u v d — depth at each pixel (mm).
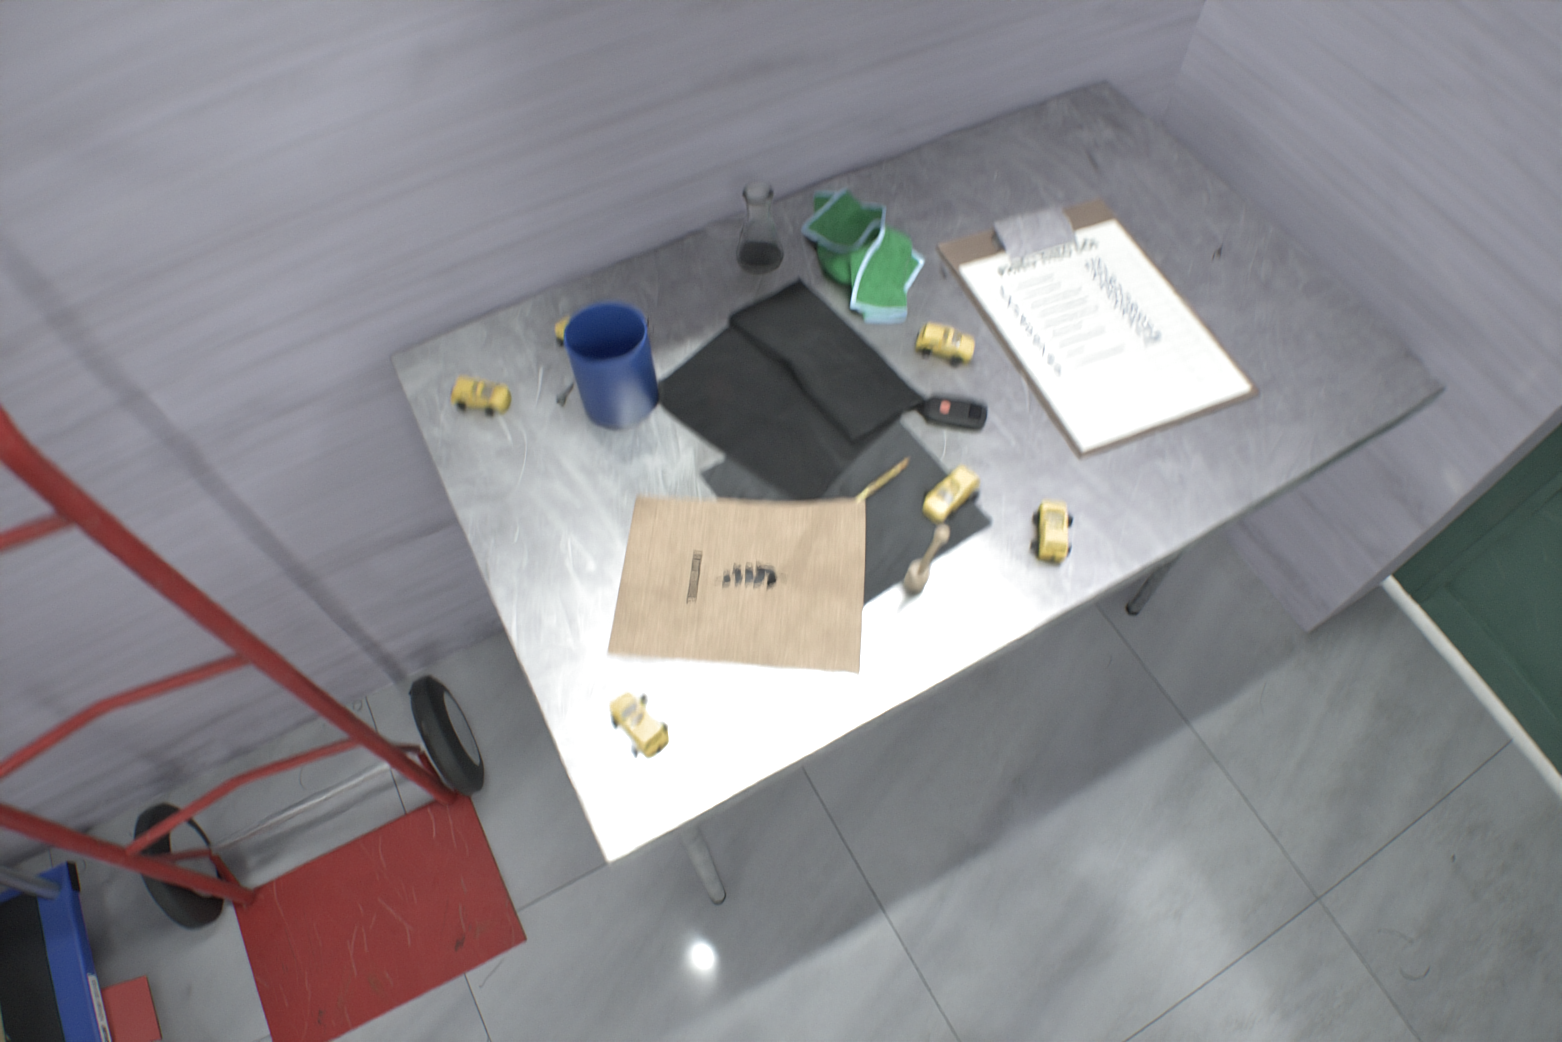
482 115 847
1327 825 1416
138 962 1335
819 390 942
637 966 1340
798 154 1083
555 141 909
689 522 879
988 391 952
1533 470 1267
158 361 868
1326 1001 1286
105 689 1197
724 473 907
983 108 1173
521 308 1021
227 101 715
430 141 841
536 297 1028
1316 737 1488
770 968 1337
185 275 815
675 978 1331
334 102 765
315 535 1183
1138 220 1076
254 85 717
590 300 1025
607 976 1334
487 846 1423
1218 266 1038
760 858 1415
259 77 714
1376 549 1359
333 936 1355
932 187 1107
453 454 924
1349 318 998
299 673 975
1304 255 1047
